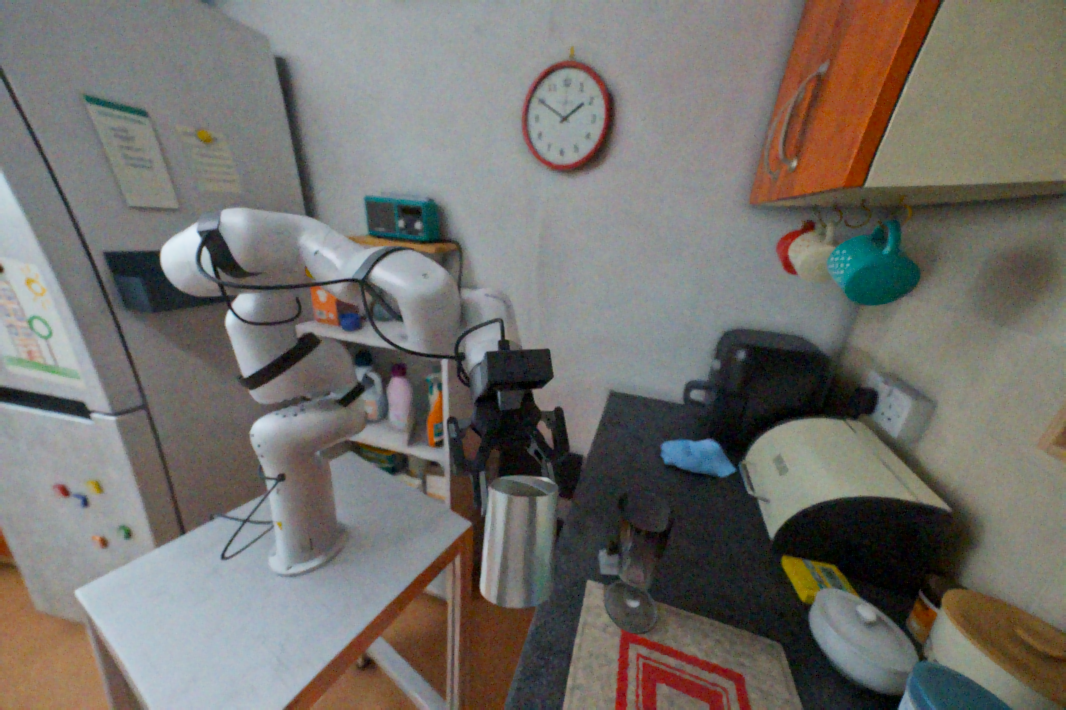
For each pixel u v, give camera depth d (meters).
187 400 1.141
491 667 1.319
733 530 0.749
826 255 0.778
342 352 0.739
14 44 0.842
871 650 0.510
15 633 1.449
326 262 0.532
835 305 1.041
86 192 0.923
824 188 0.519
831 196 0.615
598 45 1.022
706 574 0.654
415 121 1.224
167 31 1.019
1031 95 0.413
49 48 0.874
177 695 0.589
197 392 1.160
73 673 1.335
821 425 0.845
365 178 1.336
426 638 1.389
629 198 1.105
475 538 1.596
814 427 0.842
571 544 0.687
